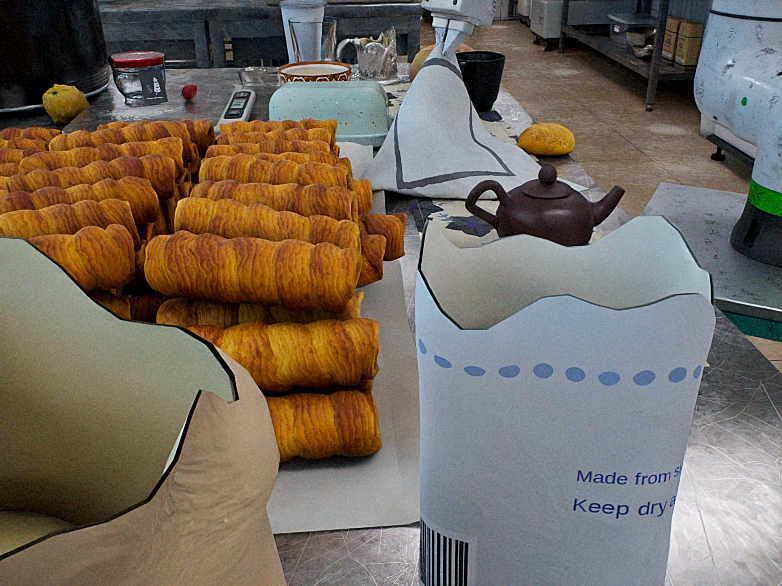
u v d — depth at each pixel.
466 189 0.885
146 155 0.648
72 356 0.250
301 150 0.824
